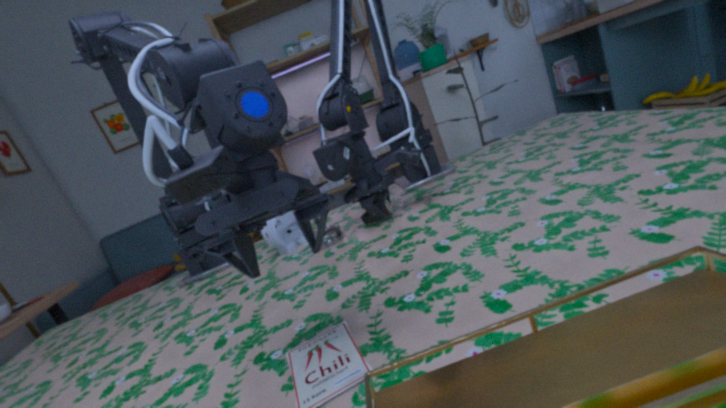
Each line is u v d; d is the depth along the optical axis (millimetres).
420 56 2041
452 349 343
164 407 440
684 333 242
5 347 1856
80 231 2674
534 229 492
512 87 2895
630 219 427
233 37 2576
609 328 281
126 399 494
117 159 2665
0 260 2015
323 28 2633
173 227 855
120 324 817
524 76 2886
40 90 2507
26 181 2396
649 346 243
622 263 362
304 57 2386
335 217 955
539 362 274
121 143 2631
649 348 241
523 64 2864
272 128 333
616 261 368
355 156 711
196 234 902
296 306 556
